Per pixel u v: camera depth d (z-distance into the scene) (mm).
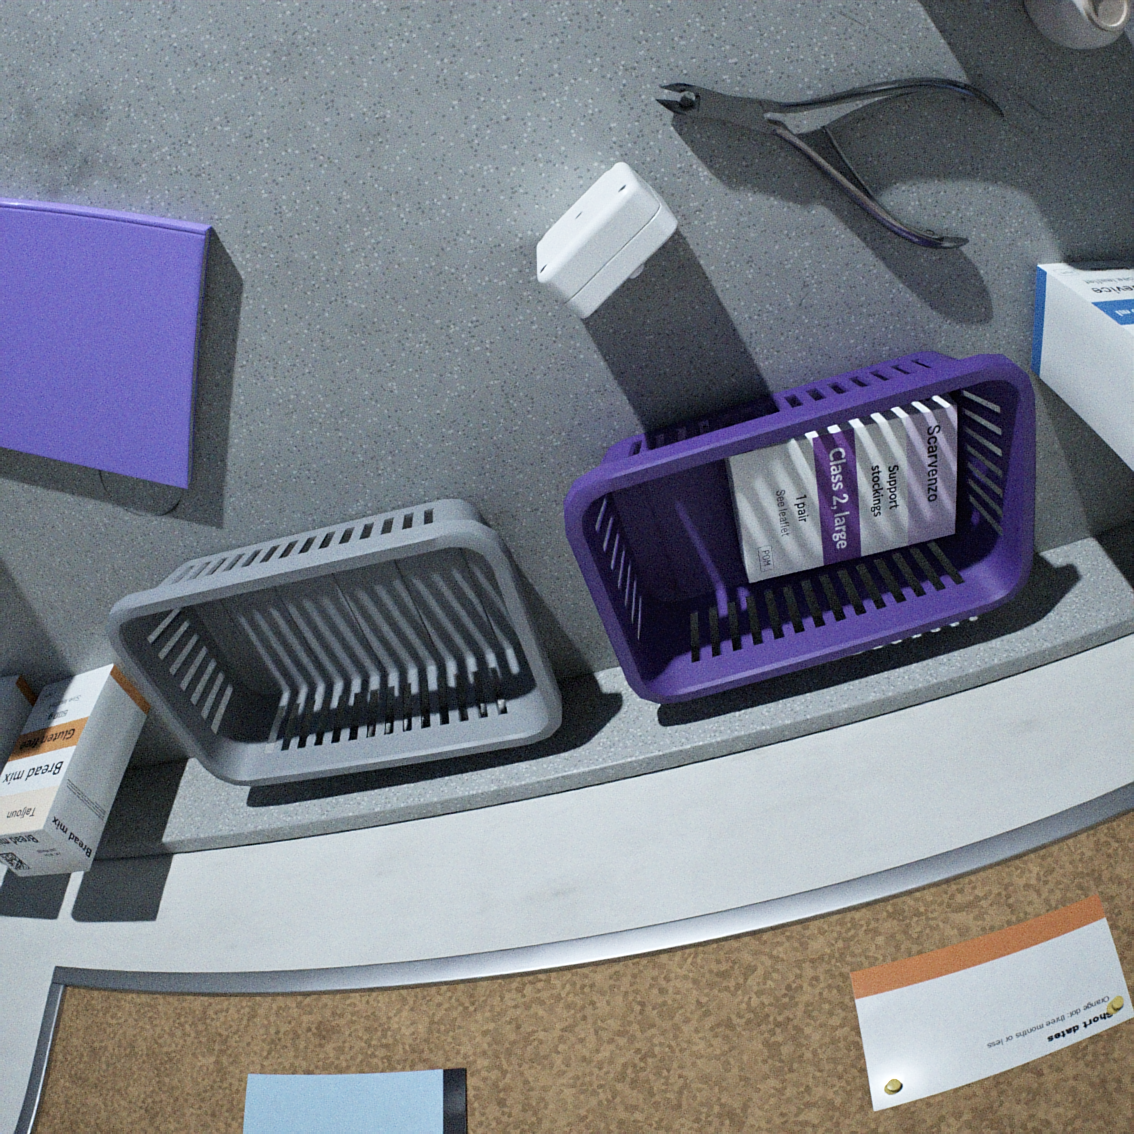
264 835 583
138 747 658
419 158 395
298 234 415
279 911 536
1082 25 306
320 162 392
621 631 487
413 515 503
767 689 547
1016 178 399
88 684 586
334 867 556
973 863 402
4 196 380
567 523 441
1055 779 437
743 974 404
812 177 404
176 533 526
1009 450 434
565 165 400
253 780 566
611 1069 381
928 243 410
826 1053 352
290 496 513
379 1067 412
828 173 392
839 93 368
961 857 408
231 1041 443
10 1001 501
